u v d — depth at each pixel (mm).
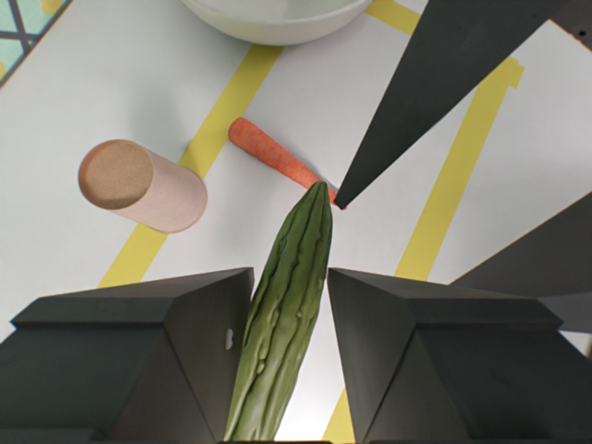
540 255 68
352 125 283
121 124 270
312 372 244
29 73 272
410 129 56
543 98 300
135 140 268
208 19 234
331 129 281
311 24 225
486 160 285
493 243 272
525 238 78
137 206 175
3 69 263
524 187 283
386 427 51
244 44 290
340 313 96
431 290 51
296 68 289
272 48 291
